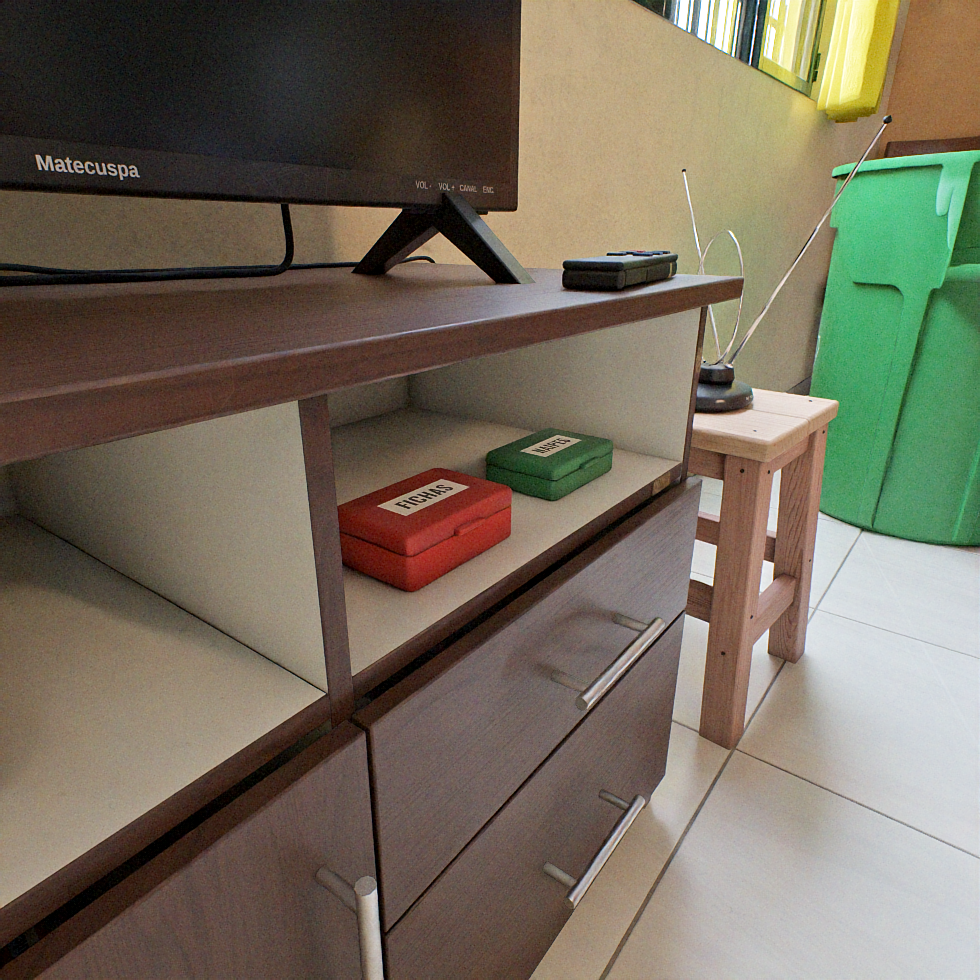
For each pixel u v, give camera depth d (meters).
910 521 1.511
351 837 0.340
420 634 0.378
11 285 0.437
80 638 0.373
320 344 0.243
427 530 0.414
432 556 0.424
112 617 0.393
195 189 0.373
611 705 0.602
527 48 0.946
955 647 1.148
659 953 0.663
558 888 0.598
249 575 0.343
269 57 0.390
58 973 0.230
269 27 0.386
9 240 0.521
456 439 0.724
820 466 0.992
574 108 1.066
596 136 1.134
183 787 0.275
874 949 0.672
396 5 0.451
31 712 0.317
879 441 1.487
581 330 0.384
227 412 0.217
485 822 0.455
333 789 0.321
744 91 1.586
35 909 0.237
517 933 0.545
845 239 1.488
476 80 0.525
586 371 0.692
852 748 0.923
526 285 0.496
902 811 0.827
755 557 0.847
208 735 0.302
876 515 1.550
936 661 1.110
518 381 0.748
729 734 0.910
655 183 1.340
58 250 0.548
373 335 0.264
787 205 2.050
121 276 0.477
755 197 1.814
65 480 0.454
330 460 0.295
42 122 0.312
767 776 0.874
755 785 0.860
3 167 0.305
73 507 0.460
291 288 0.456
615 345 0.664
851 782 0.868
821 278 2.606
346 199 0.454
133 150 0.345
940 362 1.383
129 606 0.404
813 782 0.868
